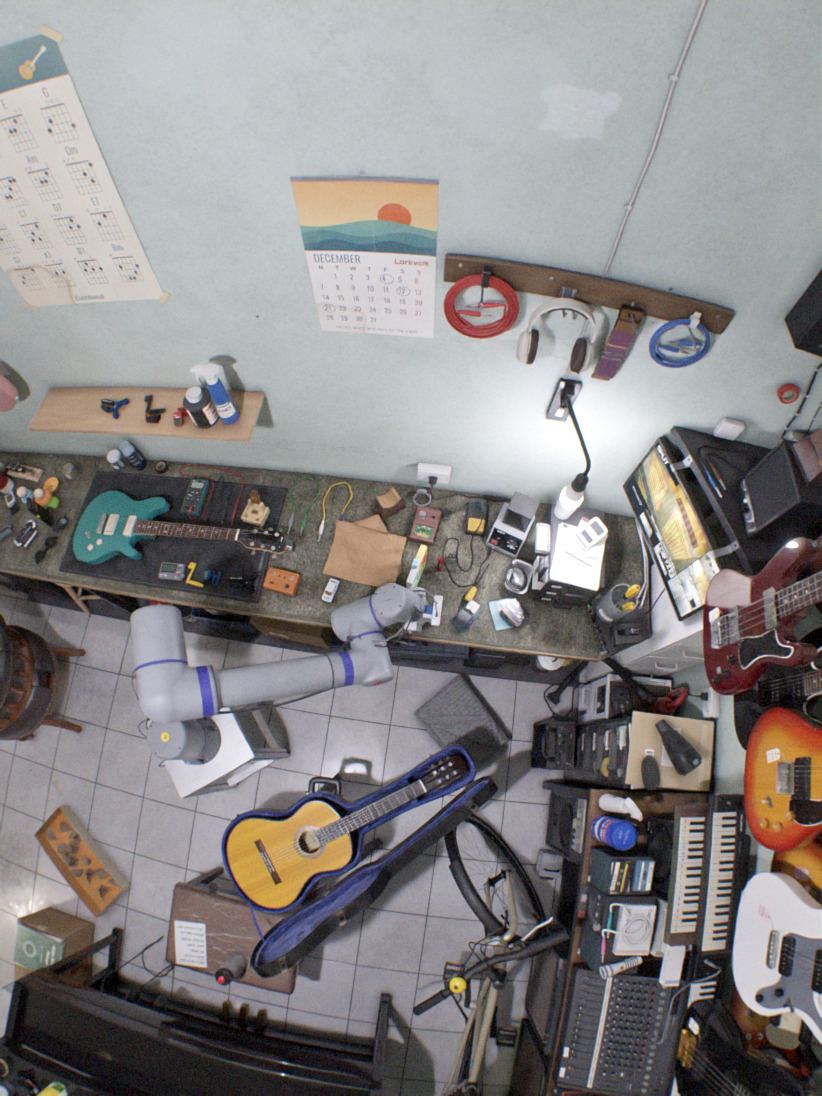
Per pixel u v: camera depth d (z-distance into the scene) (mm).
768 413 1225
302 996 1936
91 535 1800
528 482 1819
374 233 934
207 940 1614
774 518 1124
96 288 1093
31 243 931
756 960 815
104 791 2238
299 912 1615
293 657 2515
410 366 1329
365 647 1376
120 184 809
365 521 1867
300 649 2525
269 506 1910
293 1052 1354
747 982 813
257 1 490
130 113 659
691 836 1252
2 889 2000
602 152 692
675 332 1052
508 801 2294
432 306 1114
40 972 1363
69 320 1207
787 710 962
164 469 1950
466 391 1398
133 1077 1154
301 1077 1218
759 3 385
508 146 716
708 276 883
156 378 1465
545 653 1742
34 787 2215
